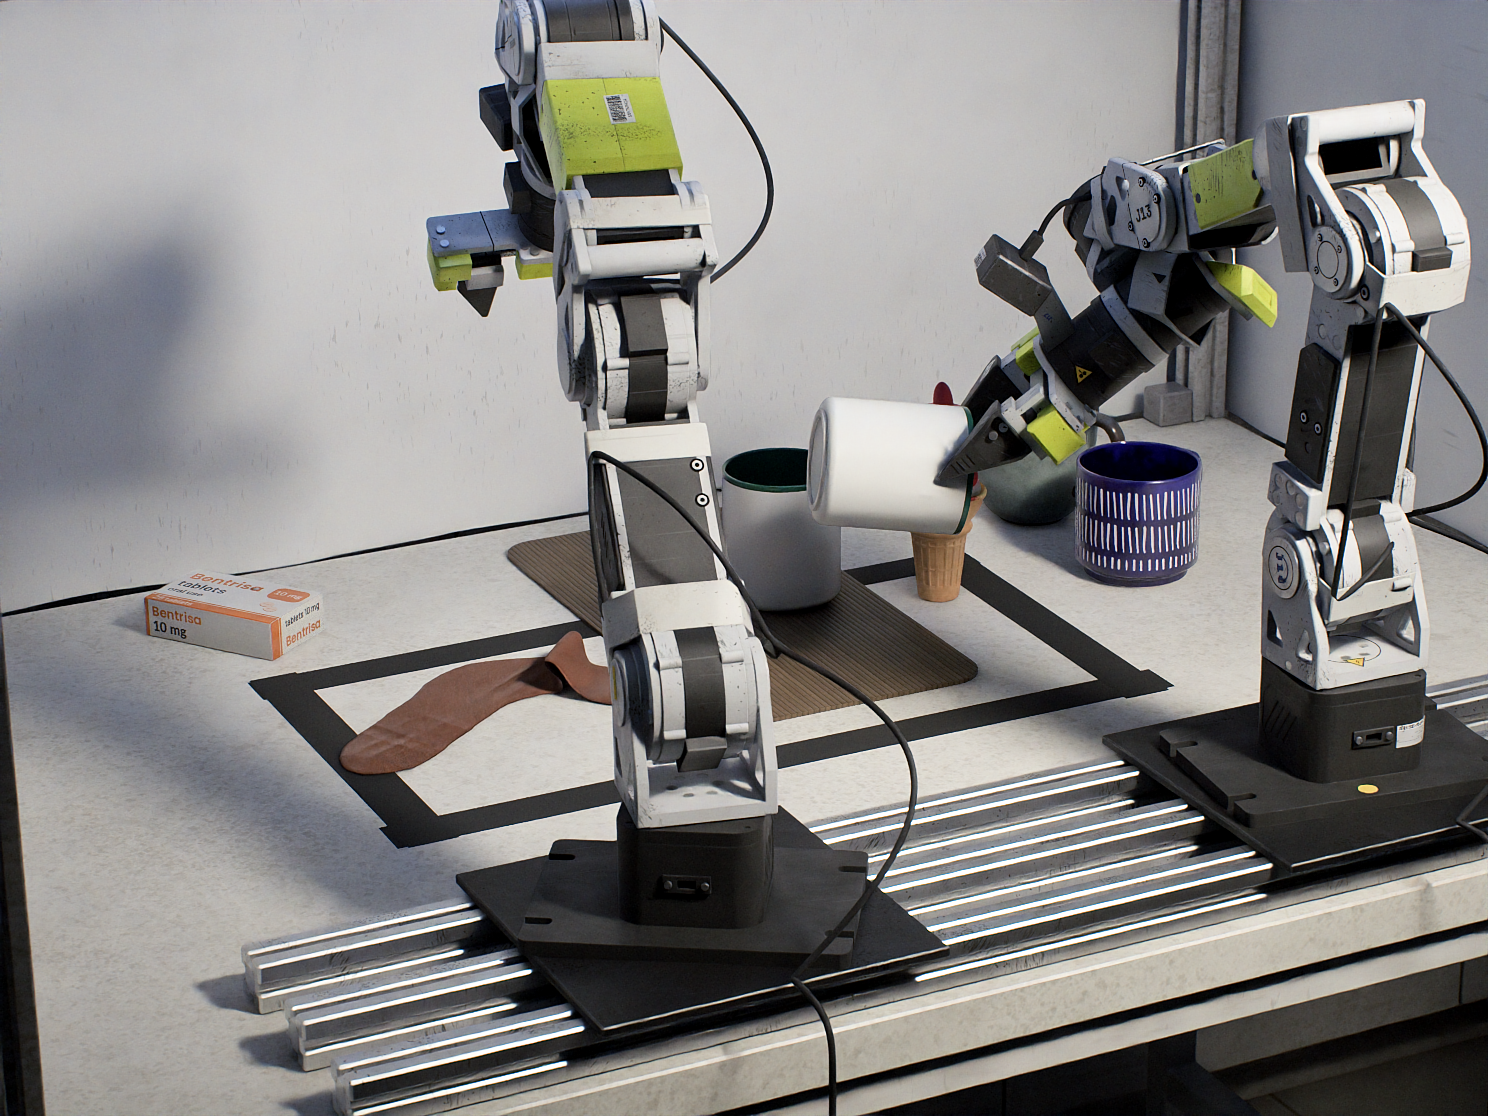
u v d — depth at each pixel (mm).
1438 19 2570
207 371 2535
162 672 2423
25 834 2189
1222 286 2232
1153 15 2794
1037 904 2023
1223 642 2455
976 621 2495
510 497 2677
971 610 2514
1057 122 2779
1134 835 2107
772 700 2362
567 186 2012
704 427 2016
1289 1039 3371
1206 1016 2077
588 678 2393
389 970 1997
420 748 2297
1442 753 2170
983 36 2728
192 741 2316
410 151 2551
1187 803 2143
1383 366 2068
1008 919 2004
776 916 1976
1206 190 2146
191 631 2464
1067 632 2474
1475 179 2561
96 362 2503
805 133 2690
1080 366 2263
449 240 2204
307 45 2489
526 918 1979
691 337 2006
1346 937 2092
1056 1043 2035
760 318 2728
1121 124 2812
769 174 2161
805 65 2672
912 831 2125
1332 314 2054
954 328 2801
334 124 2518
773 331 2737
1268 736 2173
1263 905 2072
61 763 2286
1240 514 2687
